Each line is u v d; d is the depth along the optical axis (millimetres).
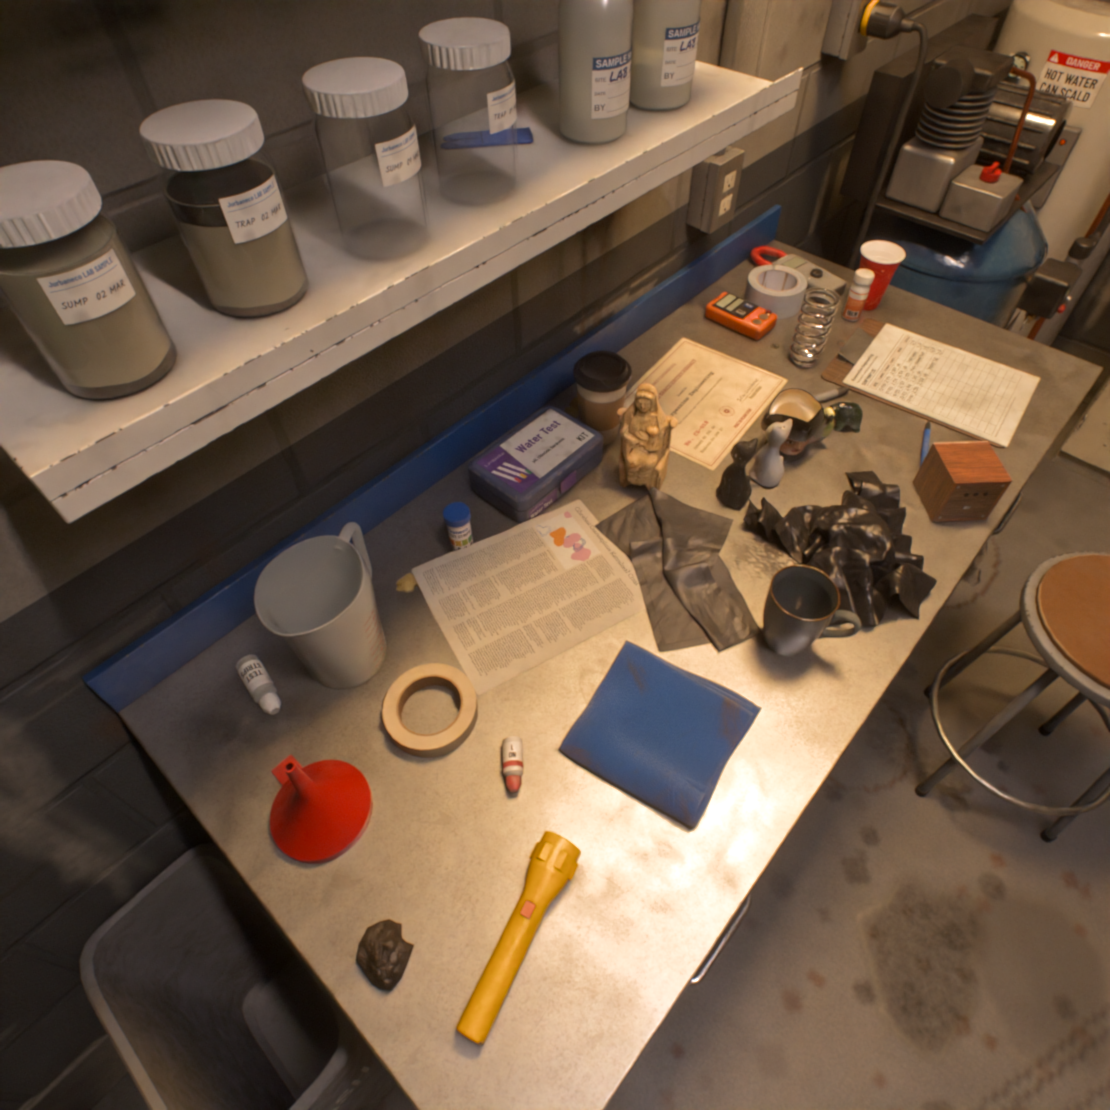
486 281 638
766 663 914
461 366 1050
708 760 825
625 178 710
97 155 583
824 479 1120
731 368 1297
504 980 670
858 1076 1366
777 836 779
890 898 1563
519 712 874
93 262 445
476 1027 647
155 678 894
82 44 540
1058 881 1582
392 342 926
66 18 526
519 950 685
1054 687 1881
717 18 1080
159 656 880
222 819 796
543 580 1000
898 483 1113
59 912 1007
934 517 1053
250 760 838
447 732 833
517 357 1140
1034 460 1142
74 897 1014
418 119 787
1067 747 1777
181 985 1222
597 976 697
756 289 1372
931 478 1058
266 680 877
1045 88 1735
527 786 816
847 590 926
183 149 473
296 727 864
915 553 1025
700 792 793
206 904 1186
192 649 915
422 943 716
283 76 659
